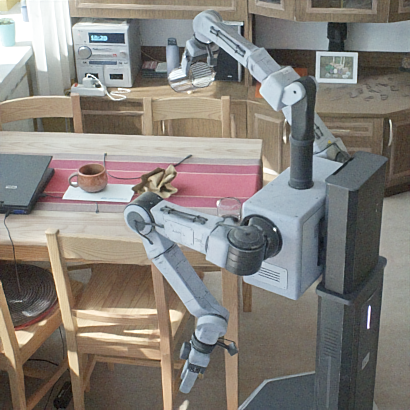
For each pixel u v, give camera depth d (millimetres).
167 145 3078
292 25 4434
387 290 3580
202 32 2529
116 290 2775
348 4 4088
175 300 2735
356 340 2236
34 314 2609
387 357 3198
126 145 3069
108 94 4061
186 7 4018
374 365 2438
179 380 2739
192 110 3245
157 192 2731
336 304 2158
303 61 4515
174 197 2740
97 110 4107
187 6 4017
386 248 3869
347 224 2057
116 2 4008
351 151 4077
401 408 2960
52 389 2992
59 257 2399
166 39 4465
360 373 2331
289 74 2111
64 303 2501
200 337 2193
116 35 4042
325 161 2322
